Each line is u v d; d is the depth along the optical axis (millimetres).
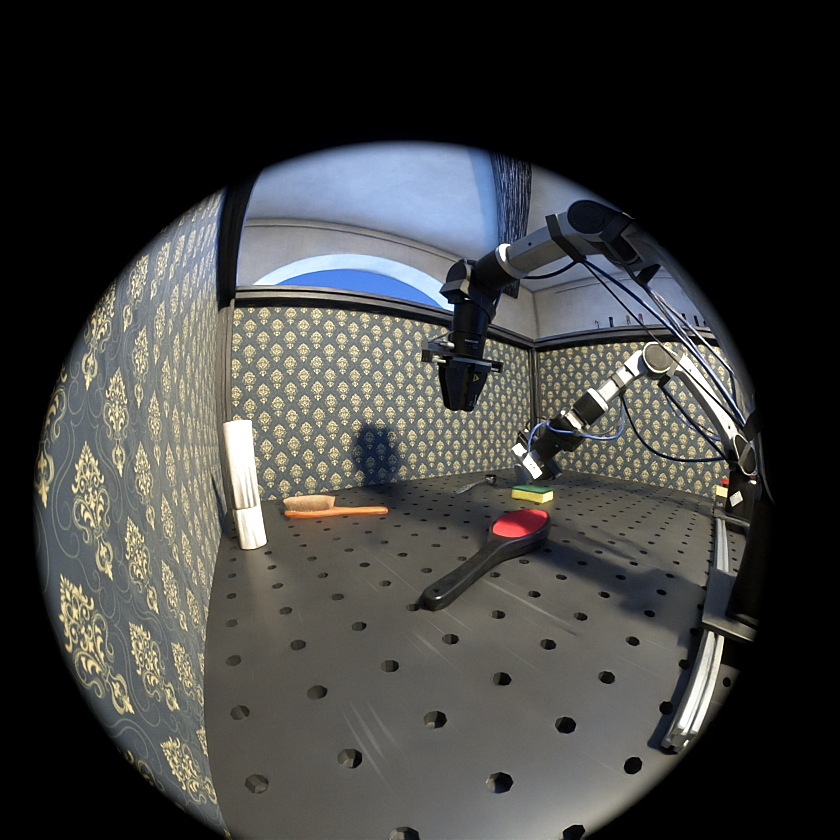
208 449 410
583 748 94
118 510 85
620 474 885
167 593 132
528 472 641
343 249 1259
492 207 989
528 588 258
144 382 115
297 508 536
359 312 706
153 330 113
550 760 93
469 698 143
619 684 127
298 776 92
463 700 142
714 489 559
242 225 245
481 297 353
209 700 129
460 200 961
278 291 555
